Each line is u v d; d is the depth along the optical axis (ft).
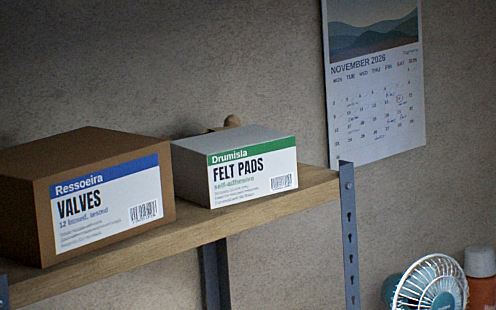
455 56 10.047
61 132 7.747
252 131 7.385
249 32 8.614
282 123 8.935
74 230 6.403
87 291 8.045
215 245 8.591
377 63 9.405
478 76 10.267
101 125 7.931
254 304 9.009
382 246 9.808
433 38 9.846
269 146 7.167
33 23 7.512
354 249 7.625
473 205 10.465
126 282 8.237
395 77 9.554
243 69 8.626
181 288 8.547
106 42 7.866
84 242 6.458
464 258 10.024
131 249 6.537
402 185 9.859
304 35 8.951
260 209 7.086
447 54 9.981
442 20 9.884
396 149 9.674
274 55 8.793
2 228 6.444
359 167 9.514
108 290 8.152
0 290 6.056
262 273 9.017
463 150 10.280
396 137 9.655
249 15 8.592
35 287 6.190
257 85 8.730
